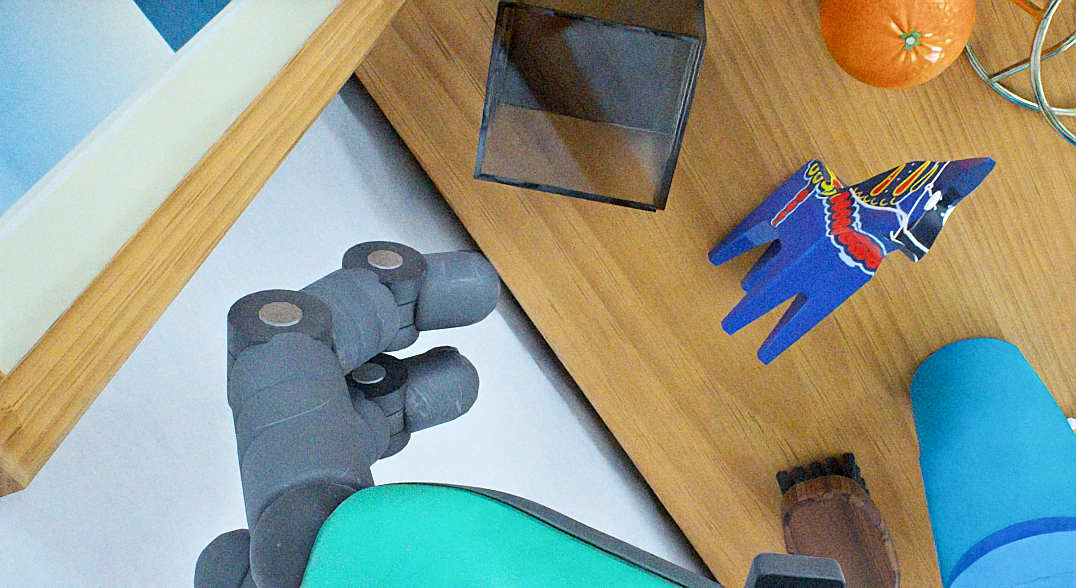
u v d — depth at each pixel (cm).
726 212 55.6
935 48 44.4
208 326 38.9
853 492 60.3
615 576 17.3
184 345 37.4
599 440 66.7
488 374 57.0
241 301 24.7
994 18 49.3
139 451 33.6
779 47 50.8
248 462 21.2
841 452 63.4
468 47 51.9
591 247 57.3
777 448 63.5
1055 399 60.3
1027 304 57.2
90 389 29.5
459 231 60.9
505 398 57.6
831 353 59.7
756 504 66.0
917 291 57.2
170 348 36.7
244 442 21.7
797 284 49.1
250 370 23.0
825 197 50.8
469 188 55.9
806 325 50.1
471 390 28.9
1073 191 53.6
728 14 50.1
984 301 57.3
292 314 24.4
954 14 43.9
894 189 47.8
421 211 57.7
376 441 27.2
